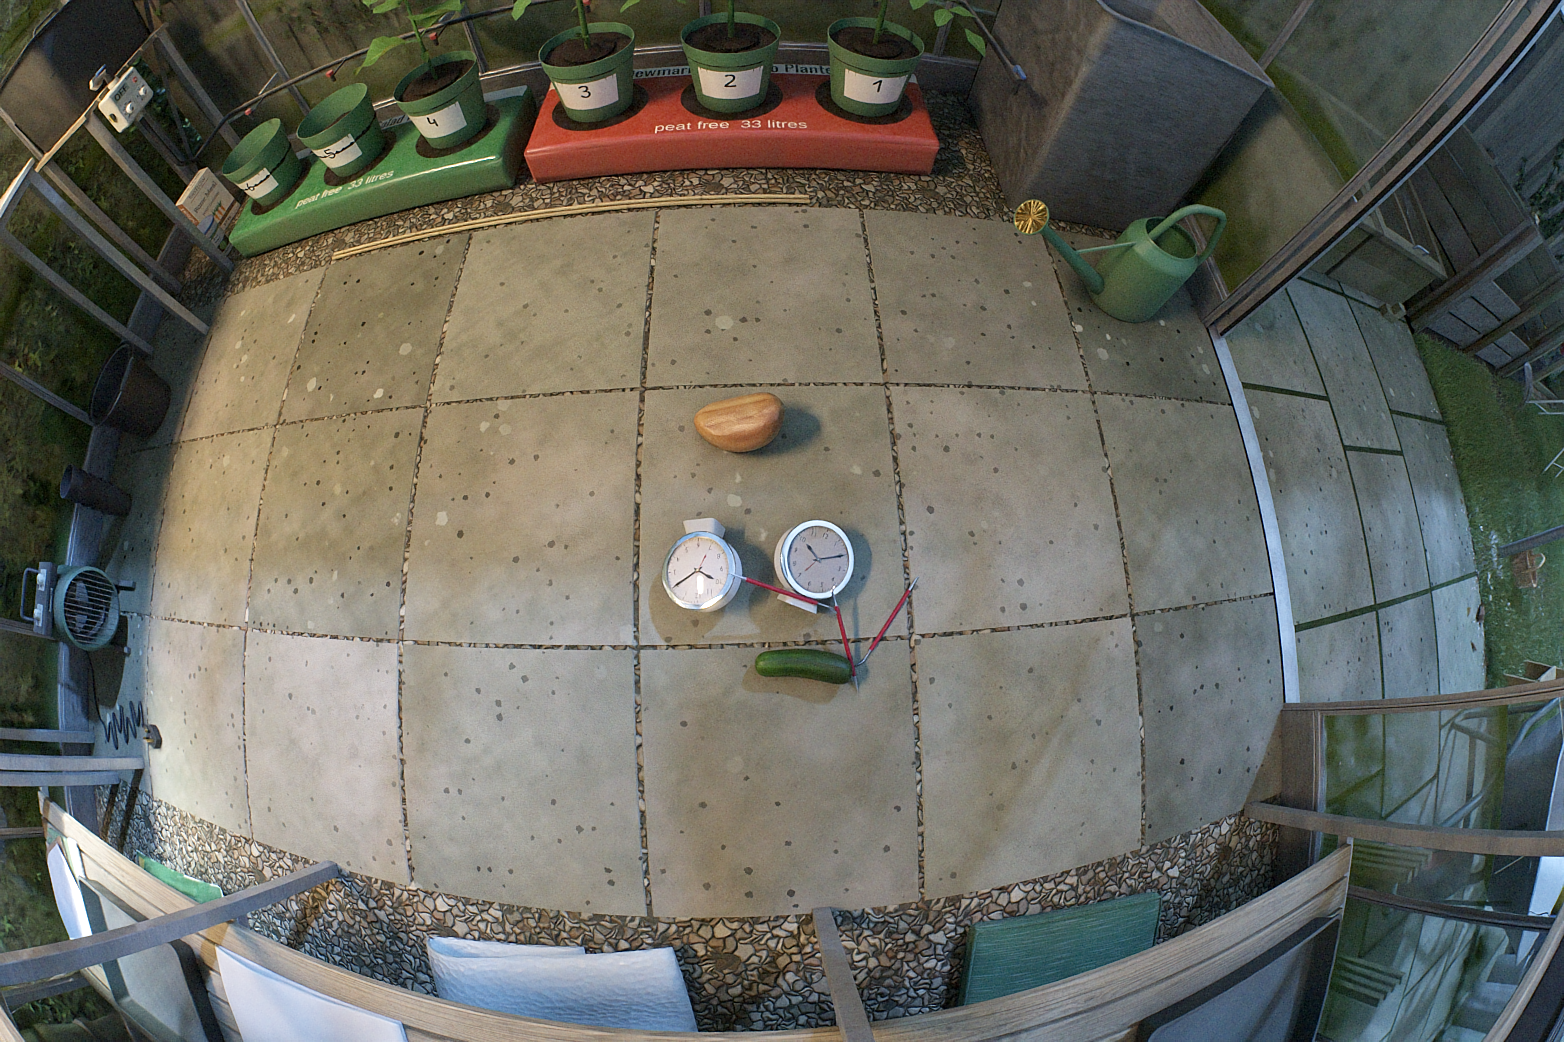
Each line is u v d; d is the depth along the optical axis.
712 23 0.937
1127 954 0.706
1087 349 1.052
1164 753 0.844
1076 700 0.865
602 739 0.814
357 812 0.739
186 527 0.840
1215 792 0.823
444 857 0.737
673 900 0.752
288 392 0.938
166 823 0.652
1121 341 1.066
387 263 1.032
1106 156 0.933
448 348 0.977
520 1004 0.622
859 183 1.137
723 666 0.856
